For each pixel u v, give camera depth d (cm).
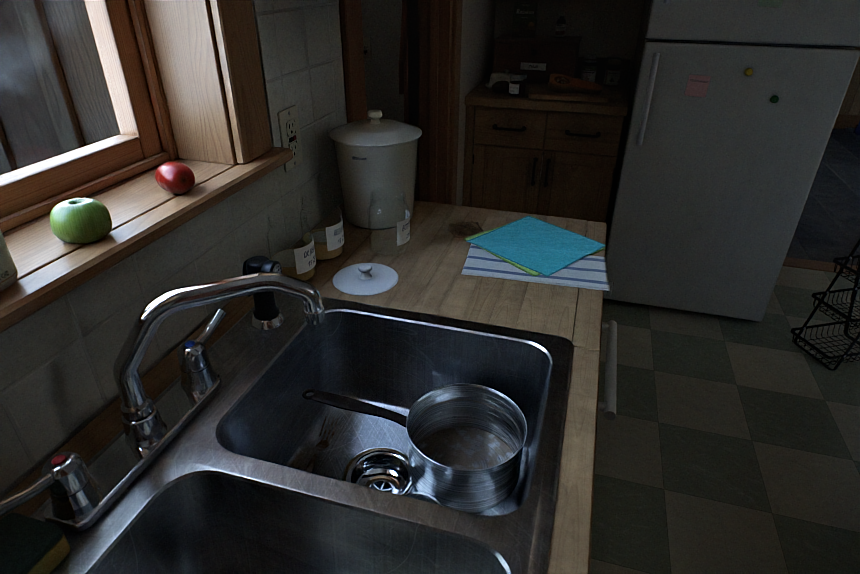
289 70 104.5
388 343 94.1
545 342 85.9
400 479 89.7
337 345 96.5
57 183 76.5
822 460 184.3
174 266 82.2
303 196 116.9
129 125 88.7
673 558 153.6
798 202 219.8
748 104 208.4
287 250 104.5
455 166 241.4
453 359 91.7
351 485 62.2
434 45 210.4
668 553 154.9
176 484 62.9
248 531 66.9
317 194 122.9
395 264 108.2
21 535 52.9
